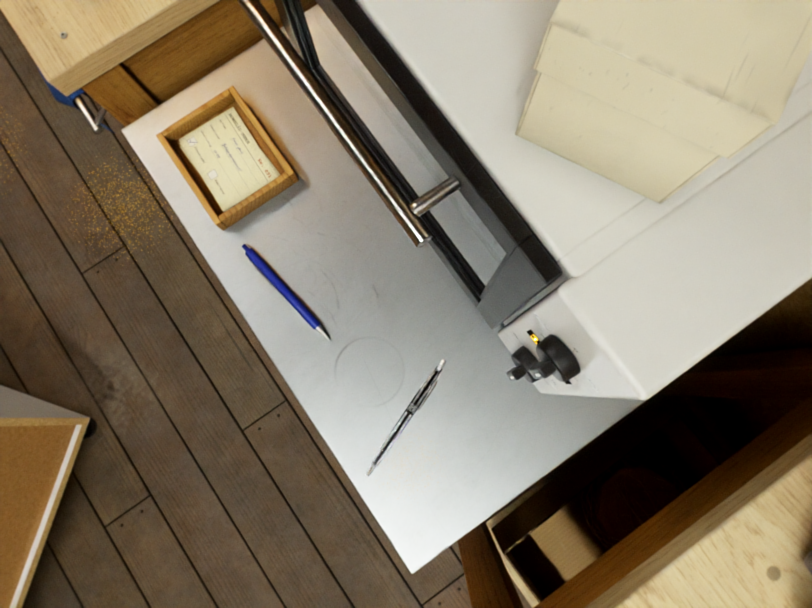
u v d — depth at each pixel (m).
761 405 0.899
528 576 1.032
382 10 0.311
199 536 1.282
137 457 1.314
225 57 0.672
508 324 0.456
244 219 0.565
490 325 0.510
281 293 0.544
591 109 0.243
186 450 1.314
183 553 1.276
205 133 0.570
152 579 1.268
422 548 0.510
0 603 1.069
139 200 1.418
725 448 1.129
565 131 0.269
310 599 1.253
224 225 0.554
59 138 1.451
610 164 0.277
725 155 0.224
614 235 0.287
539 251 0.290
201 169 0.564
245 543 1.278
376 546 1.269
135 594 1.264
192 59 0.643
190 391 1.335
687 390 0.944
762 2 0.202
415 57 0.306
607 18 0.203
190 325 1.363
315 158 0.574
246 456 1.308
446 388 0.533
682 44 0.200
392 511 0.516
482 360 0.536
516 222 0.293
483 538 0.810
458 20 0.309
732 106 0.198
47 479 1.108
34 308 1.378
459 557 1.262
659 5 0.203
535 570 1.033
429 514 0.514
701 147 0.230
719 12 0.202
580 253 0.286
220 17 0.615
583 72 0.220
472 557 0.766
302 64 0.325
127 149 1.441
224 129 0.571
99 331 1.365
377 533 1.273
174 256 1.392
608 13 0.203
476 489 0.517
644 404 1.082
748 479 0.502
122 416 1.330
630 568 0.494
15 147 1.450
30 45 0.536
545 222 0.289
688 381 0.918
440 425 0.527
